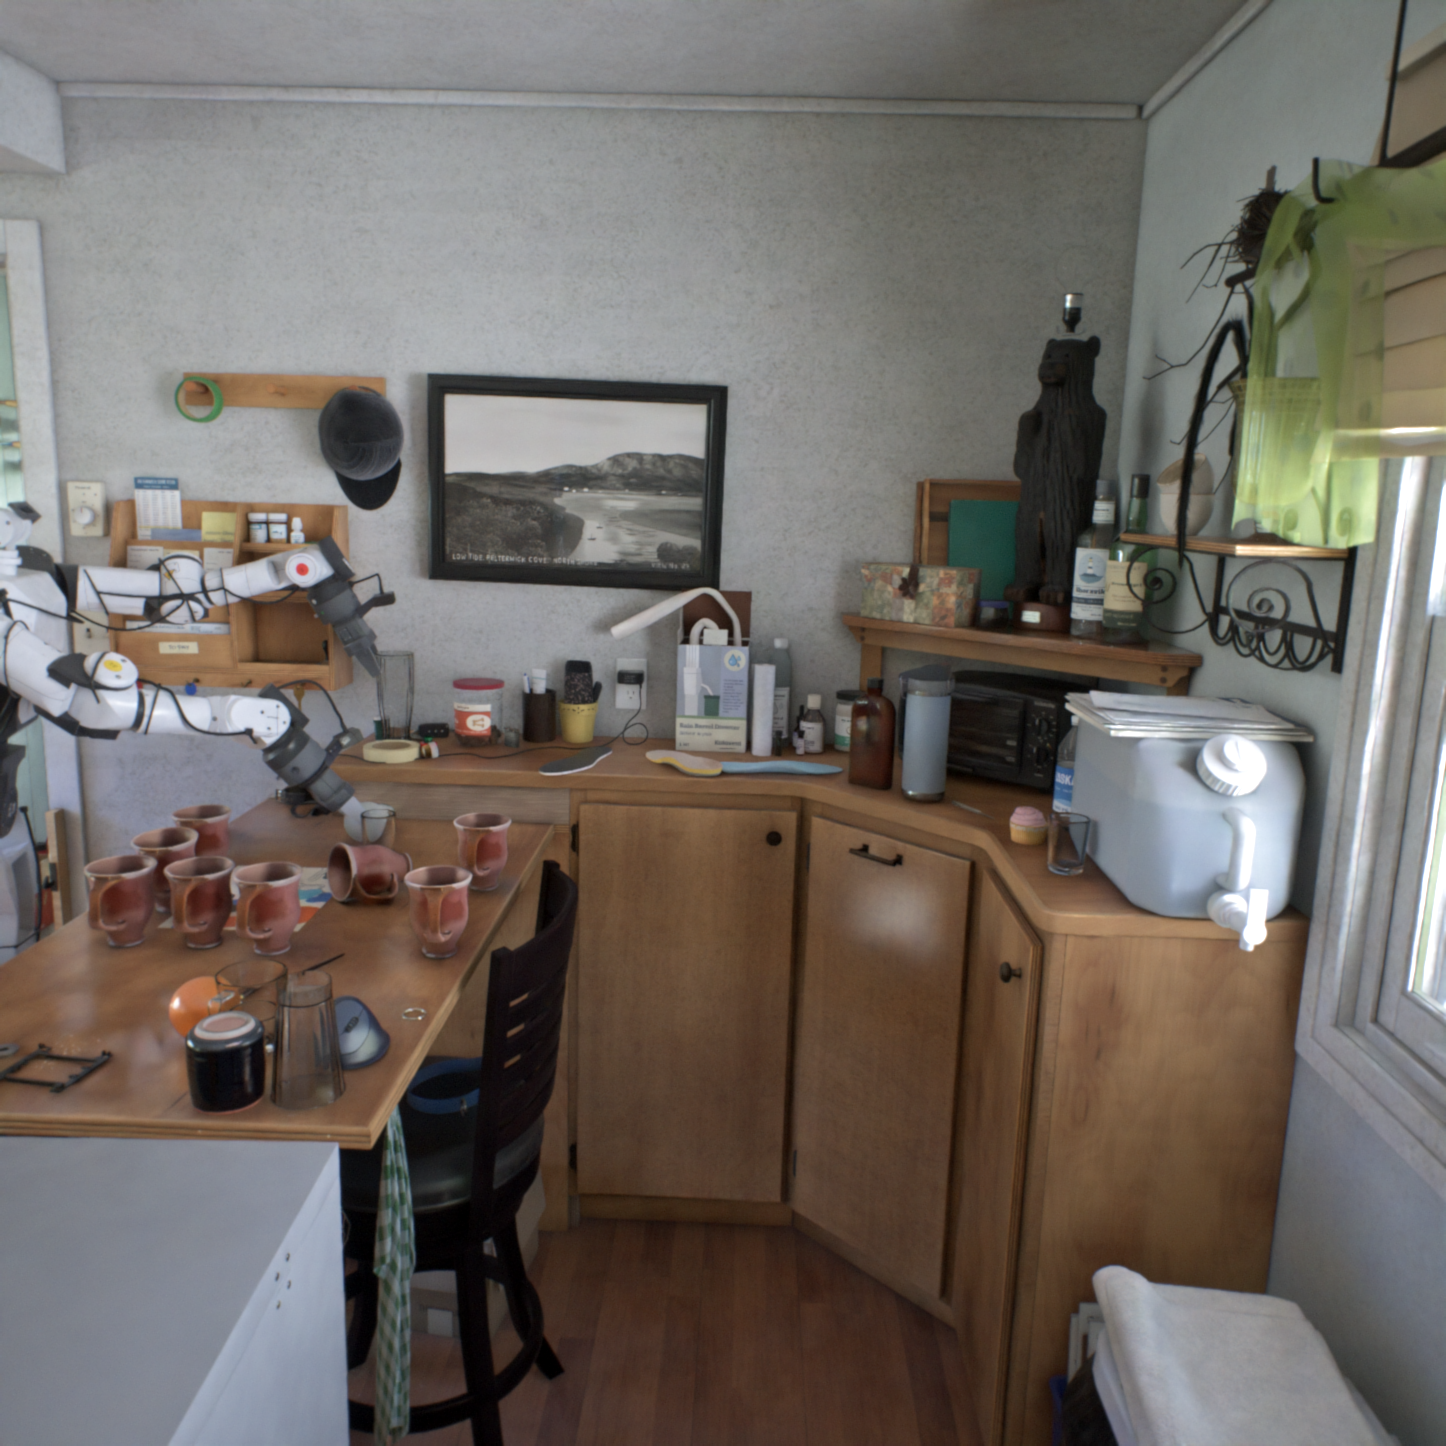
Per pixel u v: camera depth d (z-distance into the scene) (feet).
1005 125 7.929
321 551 7.894
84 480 8.551
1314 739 5.320
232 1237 2.478
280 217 8.174
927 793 7.075
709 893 7.712
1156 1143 5.481
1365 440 4.500
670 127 7.992
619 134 8.010
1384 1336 4.597
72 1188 2.633
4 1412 1.999
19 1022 4.713
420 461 8.456
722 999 7.847
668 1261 7.986
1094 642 7.082
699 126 7.986
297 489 8.519
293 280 8.249
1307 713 5.394
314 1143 2.840
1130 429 8.068
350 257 8.210
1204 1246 5.572
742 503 8.445
